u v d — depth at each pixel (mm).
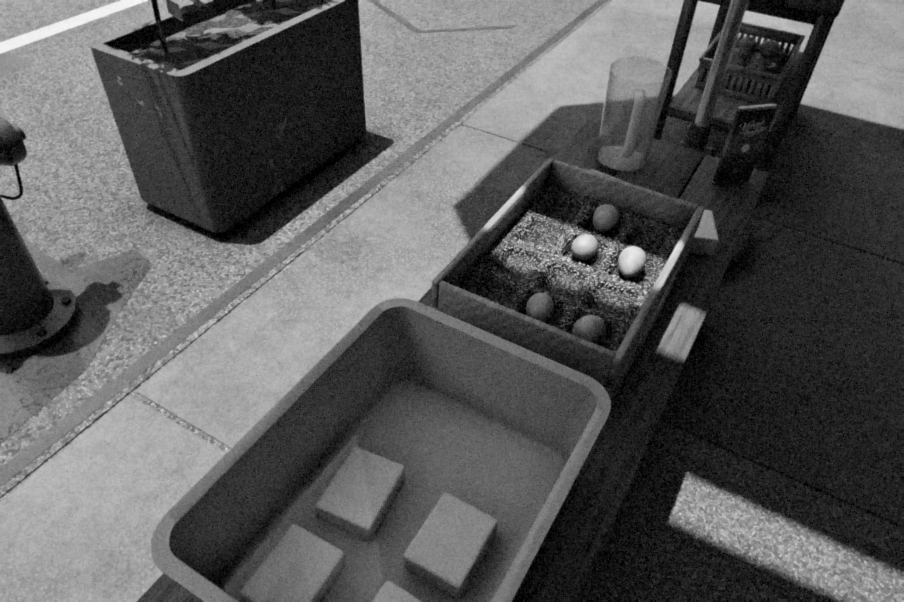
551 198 1202
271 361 1602
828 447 1469
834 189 2236
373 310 865
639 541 1294
